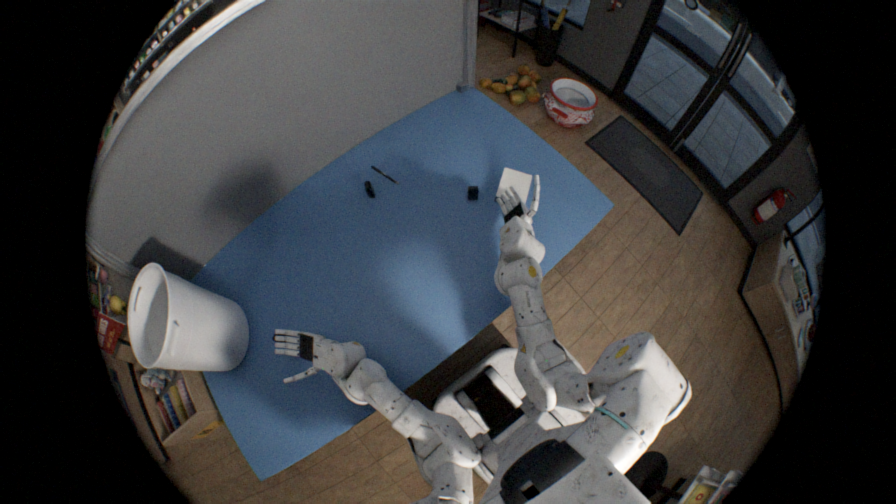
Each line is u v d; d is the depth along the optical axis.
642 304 1.574
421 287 0.858
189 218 0.707
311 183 1.011
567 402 0.505
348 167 1.032
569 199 0.966
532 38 2.512
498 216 0.943
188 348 0.502
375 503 1.158
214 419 0.825
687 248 1.709
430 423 0.562
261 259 0.896
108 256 0.421
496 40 2.643
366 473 1.235
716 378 1.332
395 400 0.591
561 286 1.637
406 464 1.266
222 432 1.013
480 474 0.954
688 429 1.223
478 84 2.316
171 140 0.493
